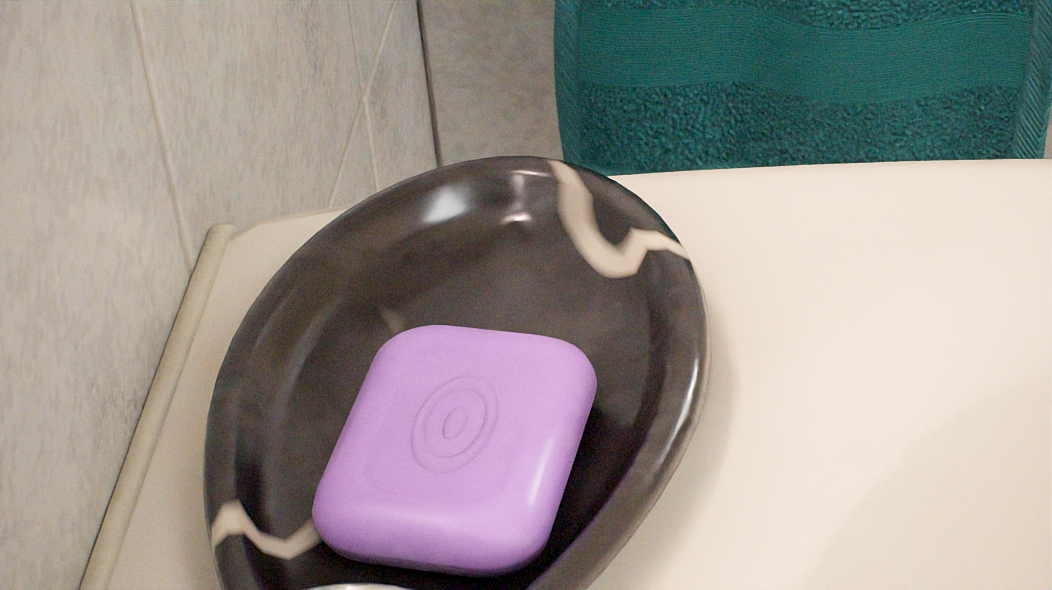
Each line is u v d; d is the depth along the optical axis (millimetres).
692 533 486
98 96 489
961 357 525
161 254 540
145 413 523
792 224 567
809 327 537
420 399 495
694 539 484
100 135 492
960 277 548
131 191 515
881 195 568
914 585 513
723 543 483
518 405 491
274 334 525
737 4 786
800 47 784
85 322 484
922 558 513
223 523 471
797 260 558
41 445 457
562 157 910
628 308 535
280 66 653
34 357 452
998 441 523
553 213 563
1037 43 776
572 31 805
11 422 439
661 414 490
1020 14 771
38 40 450
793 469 499
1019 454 526
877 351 529
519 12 864
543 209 564
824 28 773
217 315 558
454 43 878
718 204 571
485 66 883
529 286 548
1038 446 528
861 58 780
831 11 767
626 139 826
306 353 529
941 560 518
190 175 563
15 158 439
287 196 666
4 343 435
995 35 780
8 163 435
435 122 906
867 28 771
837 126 804
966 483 519
